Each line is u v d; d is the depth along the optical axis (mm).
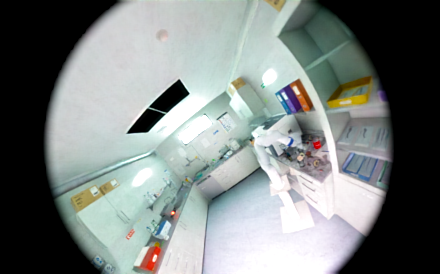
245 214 1664
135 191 1522
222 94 2886
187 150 3120
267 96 1396
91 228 397
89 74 266
